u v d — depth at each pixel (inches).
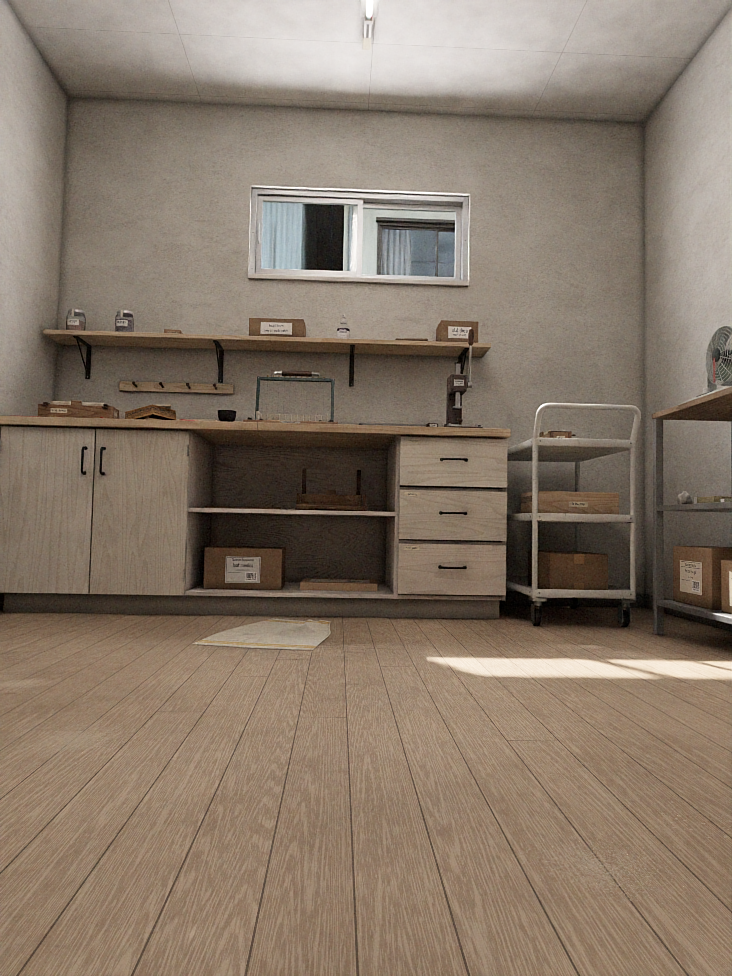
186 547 117.30
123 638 93.72
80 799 39.92
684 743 52.66
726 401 93.24
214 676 72.04
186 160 144.03
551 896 30.47
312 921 28.20
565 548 143.00
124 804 39.35
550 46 125.64
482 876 32.09
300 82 137.37
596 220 146.98
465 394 143.84
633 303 146.35
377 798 40.94
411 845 35.04
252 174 144.45
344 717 57.84
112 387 140.93
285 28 122.41
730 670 80.50
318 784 42.94
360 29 122.29
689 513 125.66
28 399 128.64
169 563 116.27
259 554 122.32
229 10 118.37
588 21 119.24
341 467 140.92
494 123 147.19
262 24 121.54
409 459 118.86
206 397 141.60
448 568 116.74
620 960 26.06
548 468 143.74
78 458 116.57
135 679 69.98
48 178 135.16
